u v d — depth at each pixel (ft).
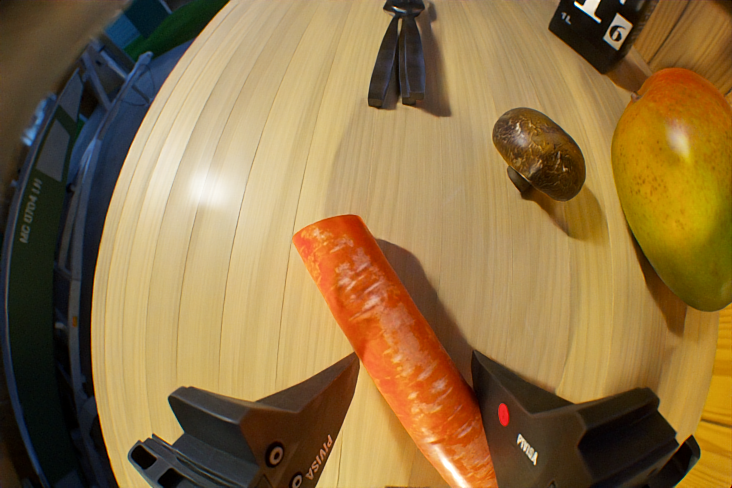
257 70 0.609
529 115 0.315
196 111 0.611
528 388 0.206
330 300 0.339
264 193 0.497
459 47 0.535
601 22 0.318
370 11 0.624
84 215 3.326
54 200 2.311
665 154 0.170
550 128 0.291
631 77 0.453
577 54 0.496
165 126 0.628
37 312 1.791
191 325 0.455
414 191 0.454
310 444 0.219
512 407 0.195
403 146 0.479
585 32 0.399
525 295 0.385
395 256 0.433
